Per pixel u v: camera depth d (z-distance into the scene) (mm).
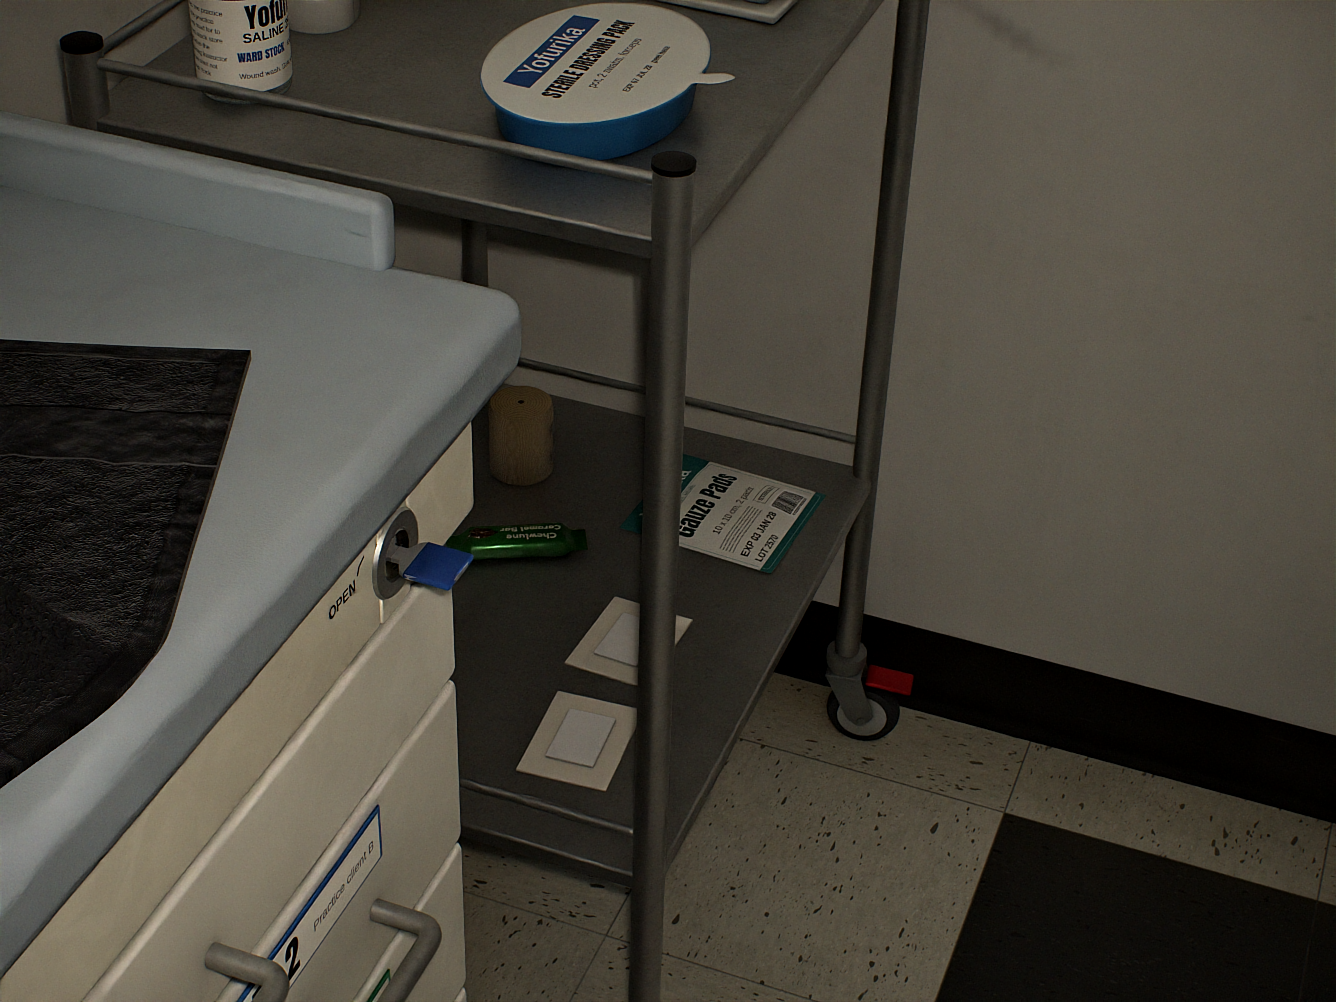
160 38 1723
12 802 644
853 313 2038
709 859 2078
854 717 2191
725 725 1742
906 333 2029
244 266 907
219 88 1352
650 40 1435
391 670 893
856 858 2084
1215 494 2002
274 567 745
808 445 2141
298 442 802
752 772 2179
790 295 2053
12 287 887
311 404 823
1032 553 2114
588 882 2048
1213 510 2012
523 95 1362
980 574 2151
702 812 2130
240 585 733
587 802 1665
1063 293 1945
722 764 1718
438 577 854
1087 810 2148
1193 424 1970
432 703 956
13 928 629
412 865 972
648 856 1582
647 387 1350
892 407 2080
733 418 2157
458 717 1741
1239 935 2018
